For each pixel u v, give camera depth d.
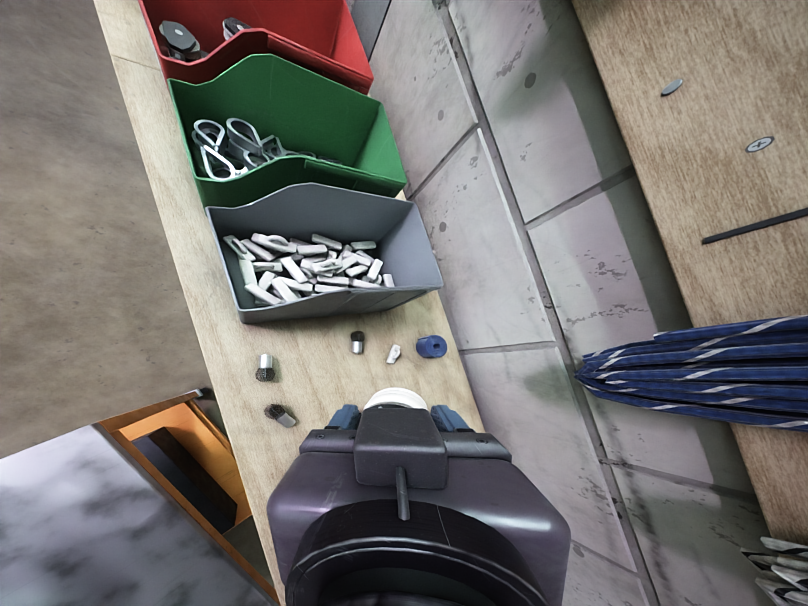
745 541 0.221
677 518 0.256
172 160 0.274
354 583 0.051
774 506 0.190
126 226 0.818
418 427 0.084
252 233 0.275
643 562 0.297
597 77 0.221
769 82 0.150
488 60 0.291
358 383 0.332
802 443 0.173
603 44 0.201
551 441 0.351
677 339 0.165
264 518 0.253
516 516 0.062
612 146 0.225
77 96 0.819
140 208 0.845
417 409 0.101
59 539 0.250
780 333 0.134
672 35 0.173
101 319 0.747
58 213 0.745
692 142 0.178
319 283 0.307
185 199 0.273
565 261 0.280
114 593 0.261
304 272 0.285
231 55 0.234
